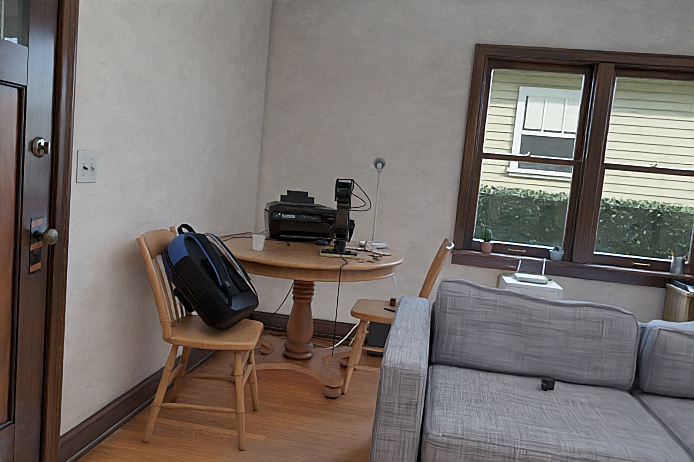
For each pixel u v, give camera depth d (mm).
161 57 2482
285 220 3346
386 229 3893
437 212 3827
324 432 2551
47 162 1841
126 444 2284
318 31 3852
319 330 4012
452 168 3787
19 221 1751
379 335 3678
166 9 2480
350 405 2875
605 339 2168
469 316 2244
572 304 2211
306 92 3901
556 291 3398
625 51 3556
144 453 2228
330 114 3887
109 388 2356
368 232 3915
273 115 3951
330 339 3973
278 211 3327
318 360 3186
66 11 1826
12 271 1760
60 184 1889
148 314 2620
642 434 1796
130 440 2318
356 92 3846
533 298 2244
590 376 2193
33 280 1836
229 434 2449
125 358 2458
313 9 3845
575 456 1642
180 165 2778
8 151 1690
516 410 1898
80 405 2164
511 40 3658
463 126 3752
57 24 1821
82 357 2143
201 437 2399
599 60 3567
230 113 3349
